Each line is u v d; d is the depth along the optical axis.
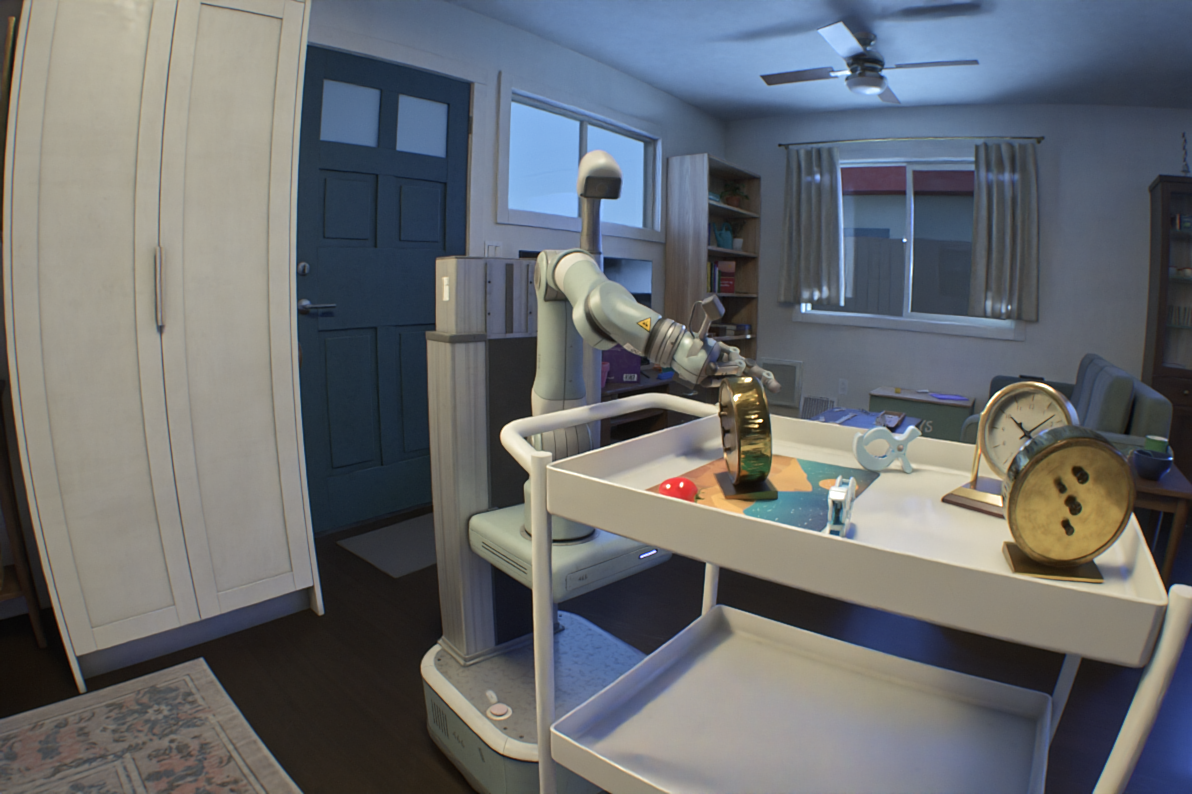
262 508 1.645
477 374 1.165
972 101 3.428
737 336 4.505
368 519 2.662
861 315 4.243
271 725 1.260
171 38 1.220
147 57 1.184
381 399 2.643
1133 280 2.992
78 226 1.146
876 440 0.802
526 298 1.219
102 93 1.122
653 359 0.789
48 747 0.974
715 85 3.810
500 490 1.235
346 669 1.541
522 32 2.958
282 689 1.409
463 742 1.089
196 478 1.471
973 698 0.731
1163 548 2.134
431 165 2.675
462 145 2.792
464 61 2.711
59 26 0.989
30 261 1.059
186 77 1.280
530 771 0.972
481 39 2.763
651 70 3.584
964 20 2.336
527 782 0.978
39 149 1.026
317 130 2.209
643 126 3.847
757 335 4.794
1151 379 2.722
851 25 2.637
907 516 0.587
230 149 1.429
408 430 2.782
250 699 1.343
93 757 0.994
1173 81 2.287
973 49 2.635
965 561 0.472
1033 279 3.368
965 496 0.606
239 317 1.533
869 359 4.244
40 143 1.025
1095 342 3.208
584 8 2.693
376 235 2.515
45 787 0.860
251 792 1.027
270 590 1.671
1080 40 2.206
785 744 0.693
